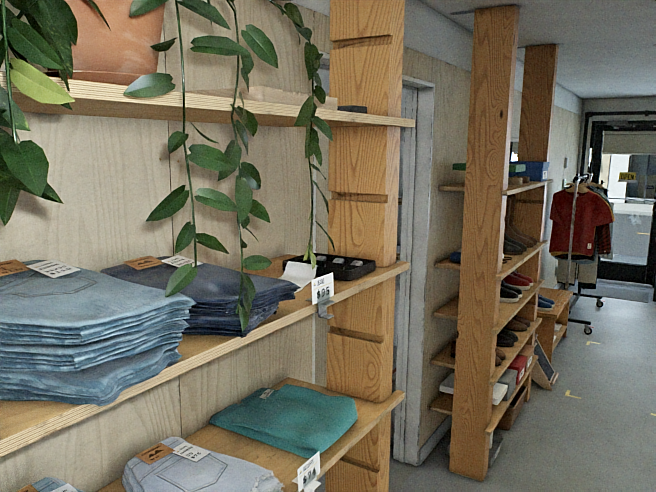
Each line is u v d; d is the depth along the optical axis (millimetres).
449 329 3355
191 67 1356
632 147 7144
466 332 2886
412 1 2433
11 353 745
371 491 1731
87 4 766
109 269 1154
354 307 1660
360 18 1506
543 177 3446
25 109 931
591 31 3094
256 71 1567
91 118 1137
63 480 1170
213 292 1069
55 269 962
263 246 1681
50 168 1073
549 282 6447
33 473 1109
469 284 2838
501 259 2801
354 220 1613
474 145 2715
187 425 1477
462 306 2876
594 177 7440
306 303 1224
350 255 1639
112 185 1198
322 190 3143
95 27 778
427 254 2897
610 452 3273
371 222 1585
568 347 4998
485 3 2519
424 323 2968
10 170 486
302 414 1526
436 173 2884
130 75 797
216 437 1468
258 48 797
